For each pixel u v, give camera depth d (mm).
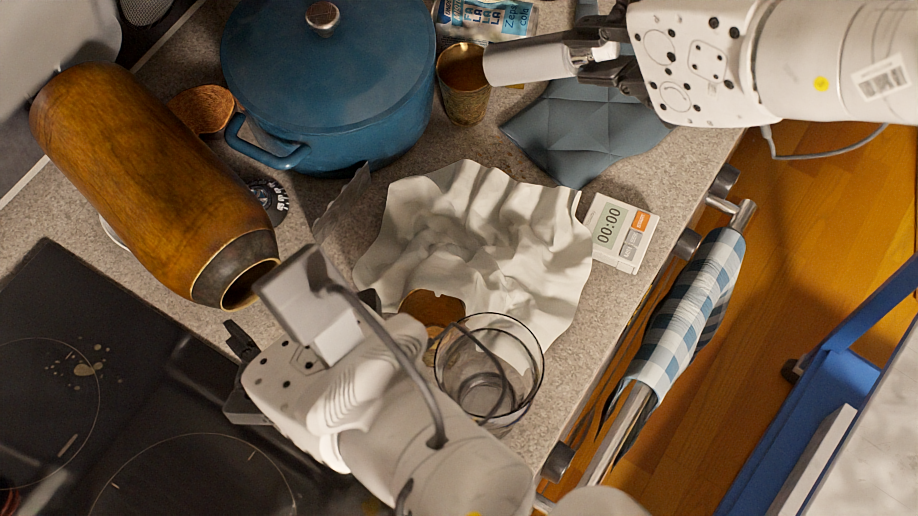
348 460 552
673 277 1895
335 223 932
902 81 488
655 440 1747
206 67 1027
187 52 1036
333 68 881
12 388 859
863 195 1977
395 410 535
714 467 1724
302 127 868
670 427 1758
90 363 869
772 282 1889
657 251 924
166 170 807
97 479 822
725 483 1711
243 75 890
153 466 827
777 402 1778
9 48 263
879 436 923
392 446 523
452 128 990
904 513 891
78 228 939
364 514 807
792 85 536
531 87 1013
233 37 912
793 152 2026
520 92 1011
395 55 892
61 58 293
